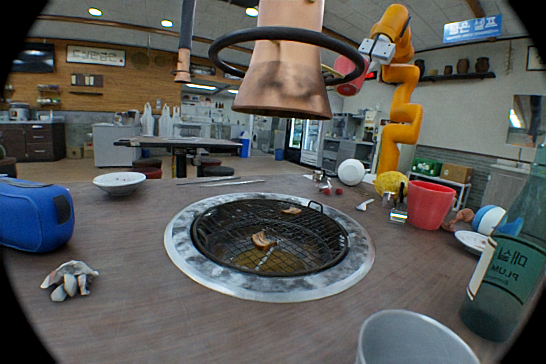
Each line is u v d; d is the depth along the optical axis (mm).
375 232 404
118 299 186
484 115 2598
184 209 423
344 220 447
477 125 2694
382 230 415
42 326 133
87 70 3878
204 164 2474
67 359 116
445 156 3138
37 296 160
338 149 4472
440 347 109
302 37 217
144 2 2546
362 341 114
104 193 460
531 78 2027
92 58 3861
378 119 3794
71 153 3842
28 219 195
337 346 166
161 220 369
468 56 2684
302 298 221
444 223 444
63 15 2586
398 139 935
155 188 540
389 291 239
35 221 199
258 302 212
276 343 167
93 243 267
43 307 151
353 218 468
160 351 144
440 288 243
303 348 164
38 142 3246
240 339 167
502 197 2156
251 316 193
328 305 215
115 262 239
